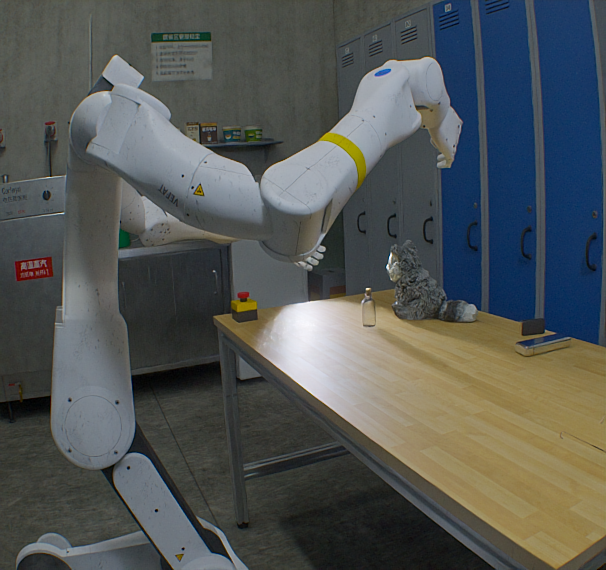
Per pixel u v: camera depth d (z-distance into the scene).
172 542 1.046
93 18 3.279
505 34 1.862
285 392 1.365
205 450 2.670
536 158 1.823
